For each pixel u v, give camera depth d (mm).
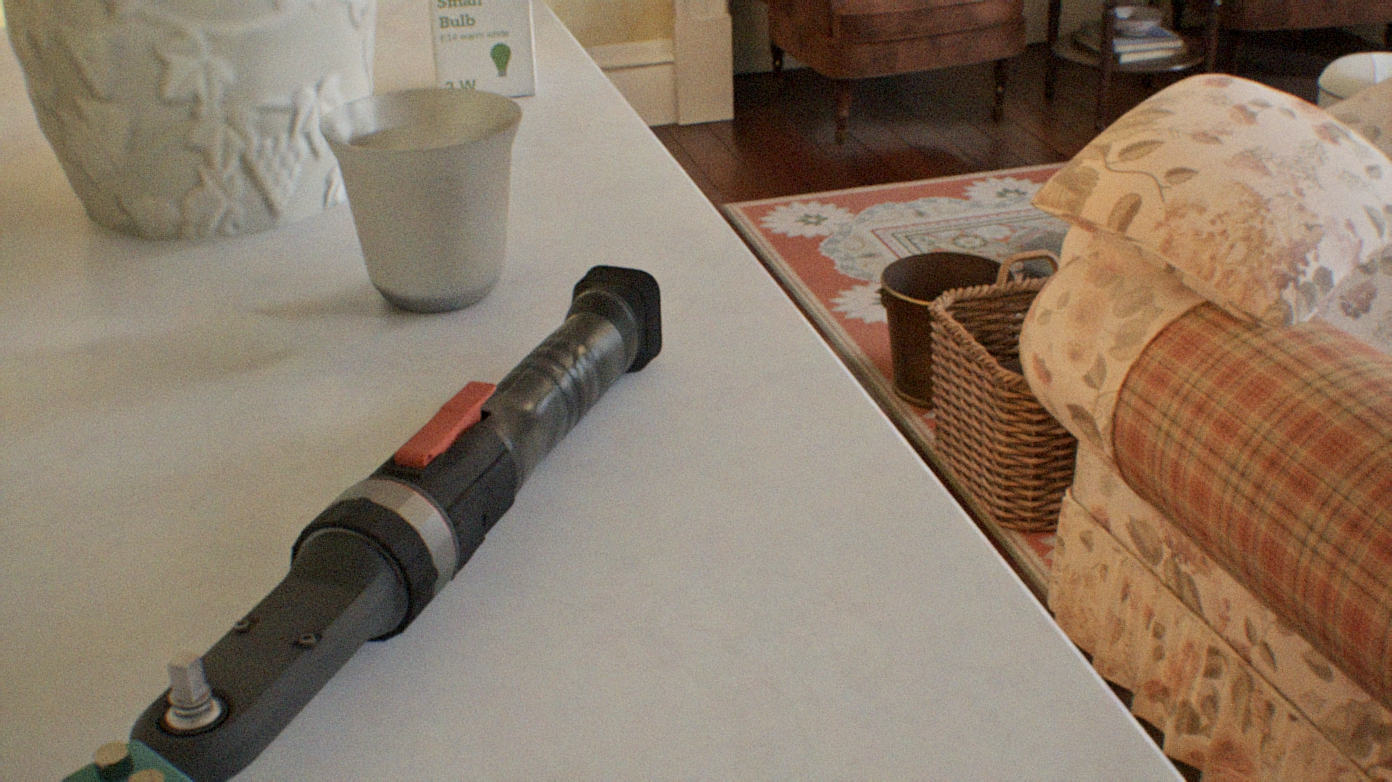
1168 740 2309
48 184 766
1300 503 1827
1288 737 2074
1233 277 2040
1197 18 5621
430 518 438
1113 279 2250
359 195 604
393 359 595
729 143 4703
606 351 545
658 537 486
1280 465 1866
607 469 522
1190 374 2030
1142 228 2101
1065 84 5117
